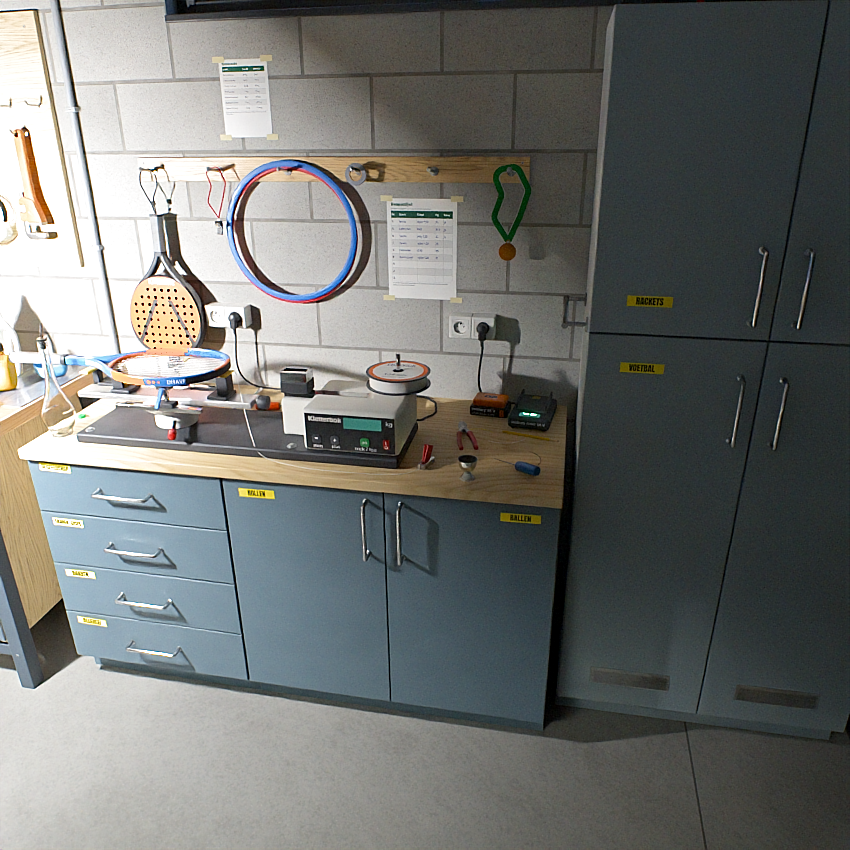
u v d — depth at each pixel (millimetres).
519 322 2171
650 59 1433
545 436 2031
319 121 2054
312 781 1973
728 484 1755
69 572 2161
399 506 1810
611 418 1748
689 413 1705
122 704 2237
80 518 2067
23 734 2126
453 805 1900
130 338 2463
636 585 1919
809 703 1953
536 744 2083
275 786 1958
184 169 2172
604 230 1580
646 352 1668
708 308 1601
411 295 2203
